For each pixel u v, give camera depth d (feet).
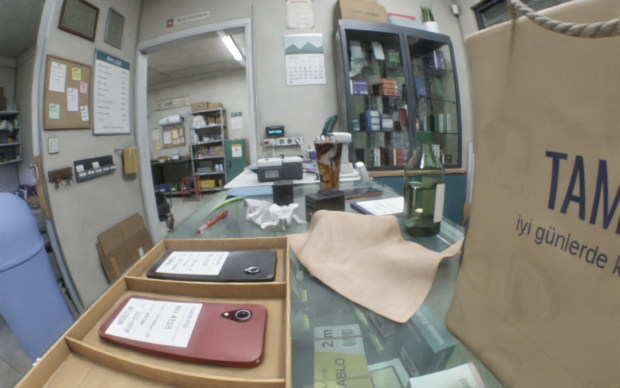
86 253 3.779
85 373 0.344
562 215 0.221
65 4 2.298
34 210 4.920
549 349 0.190
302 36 5.561
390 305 0.679
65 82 3.010
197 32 5.443
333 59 5.725
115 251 4.698
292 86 5.878
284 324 0.645
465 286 0.472
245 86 17.520
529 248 0.293
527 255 0.298
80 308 3.308
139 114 5.975
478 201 0.438
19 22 3.047
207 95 17.584
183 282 0.769
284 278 0.902
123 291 0.741
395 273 0.782
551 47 0.180
